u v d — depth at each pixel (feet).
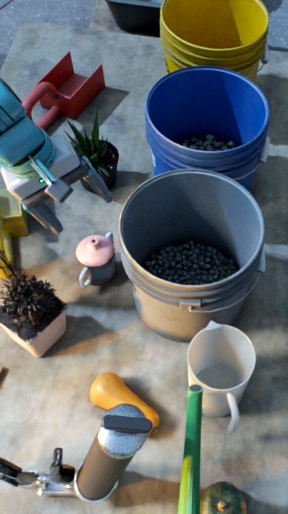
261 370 3.512
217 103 4.219
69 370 3.429
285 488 3.143
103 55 5.151
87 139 3.983
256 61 4.393
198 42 4.953
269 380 3.479
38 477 2.928
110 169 4.019
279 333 3.666
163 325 3.435
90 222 4.069
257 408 3.375
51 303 3.192
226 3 4.689
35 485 2.941
